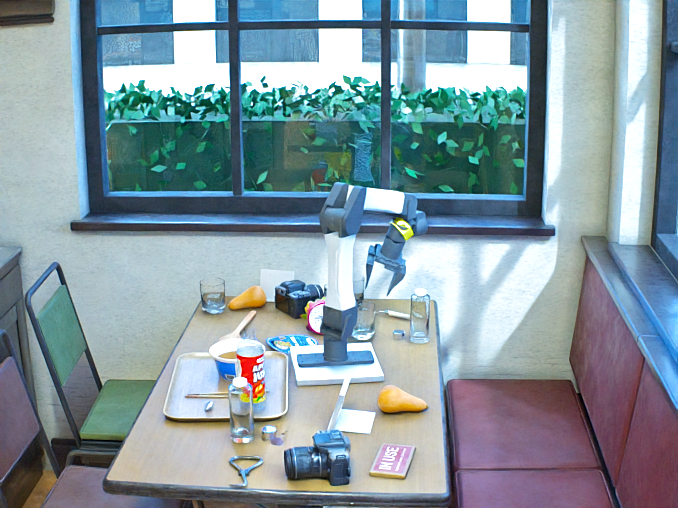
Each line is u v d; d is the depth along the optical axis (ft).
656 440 6.840
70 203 10.484
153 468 6.992
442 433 7.499
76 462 11.404
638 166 9.270
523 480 8.563
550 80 9.765
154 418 7.757
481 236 10.280
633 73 8.997
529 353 10.640
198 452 7.234
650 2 8.771
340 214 8.250
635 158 9.248
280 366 8.699
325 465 6.779
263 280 10.312
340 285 8.430
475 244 10.311
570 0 9.459
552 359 10.643
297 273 10.545
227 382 8.384
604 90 9.712
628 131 9.174
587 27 9.529
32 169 10.396
